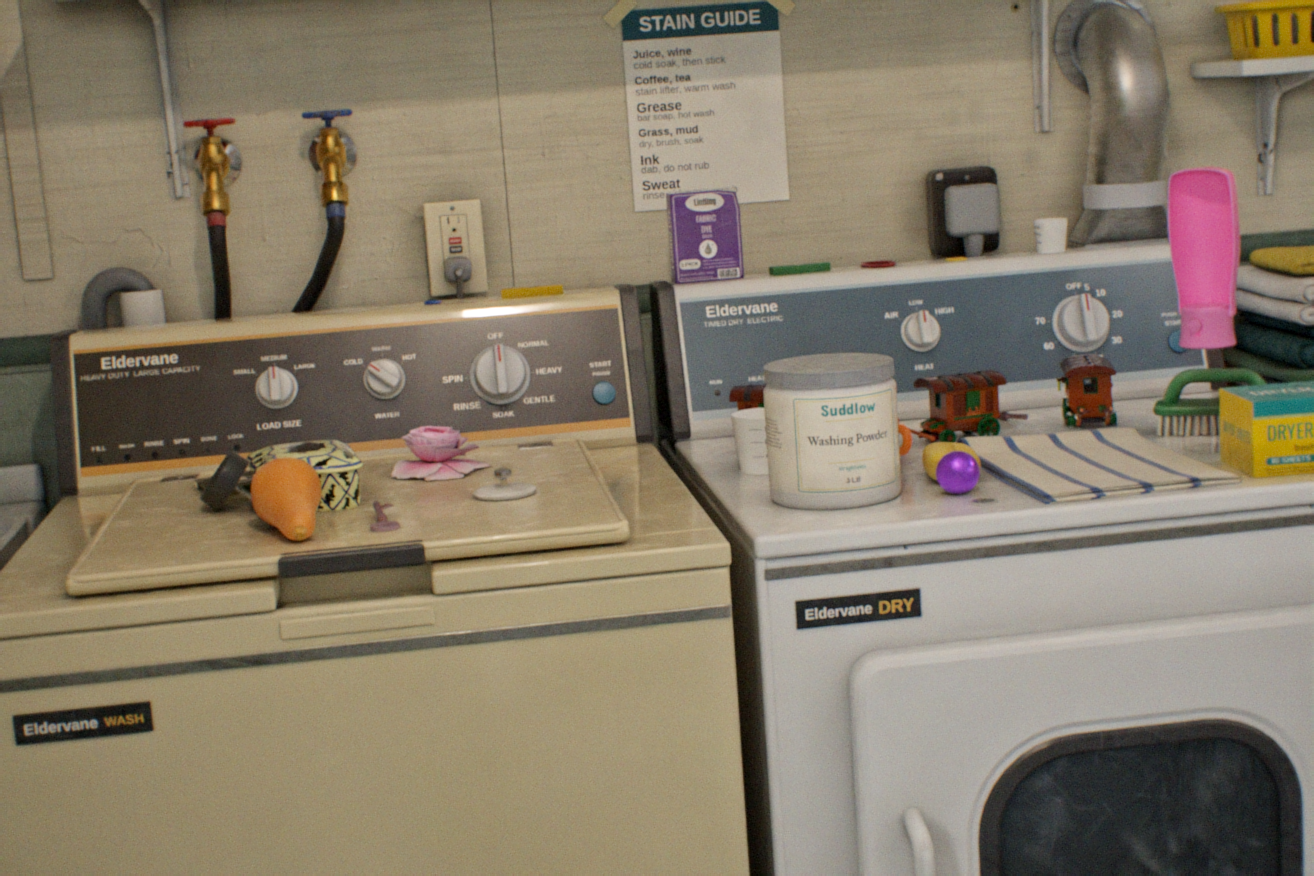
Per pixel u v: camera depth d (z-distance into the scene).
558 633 1.800
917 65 2.526
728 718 1.837
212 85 2.416
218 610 1.756
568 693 1.813
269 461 1.974
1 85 2.379
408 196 2.469
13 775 1.758
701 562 1.807
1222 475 1.908
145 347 2.298
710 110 2.499
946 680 1.838
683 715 1.831
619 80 2.480
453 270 2.420
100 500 2.229
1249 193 2.612
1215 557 1.889
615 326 2.358
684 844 1.852
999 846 1.875
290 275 2.466
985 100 2.545
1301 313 2.351
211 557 1.808
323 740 1.790
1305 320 2.350
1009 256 2.447
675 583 1.809
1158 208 2.499
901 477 2.042
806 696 1.858
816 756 1.869
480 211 2.447
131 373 2.290
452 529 1.853
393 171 2.462
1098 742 1.867
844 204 2.543
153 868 1.789
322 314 2.341
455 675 1.796
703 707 1.832
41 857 1.774
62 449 2.265
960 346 2.395
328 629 1.772
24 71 2.380
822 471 1.902
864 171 2.539
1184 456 2.022
